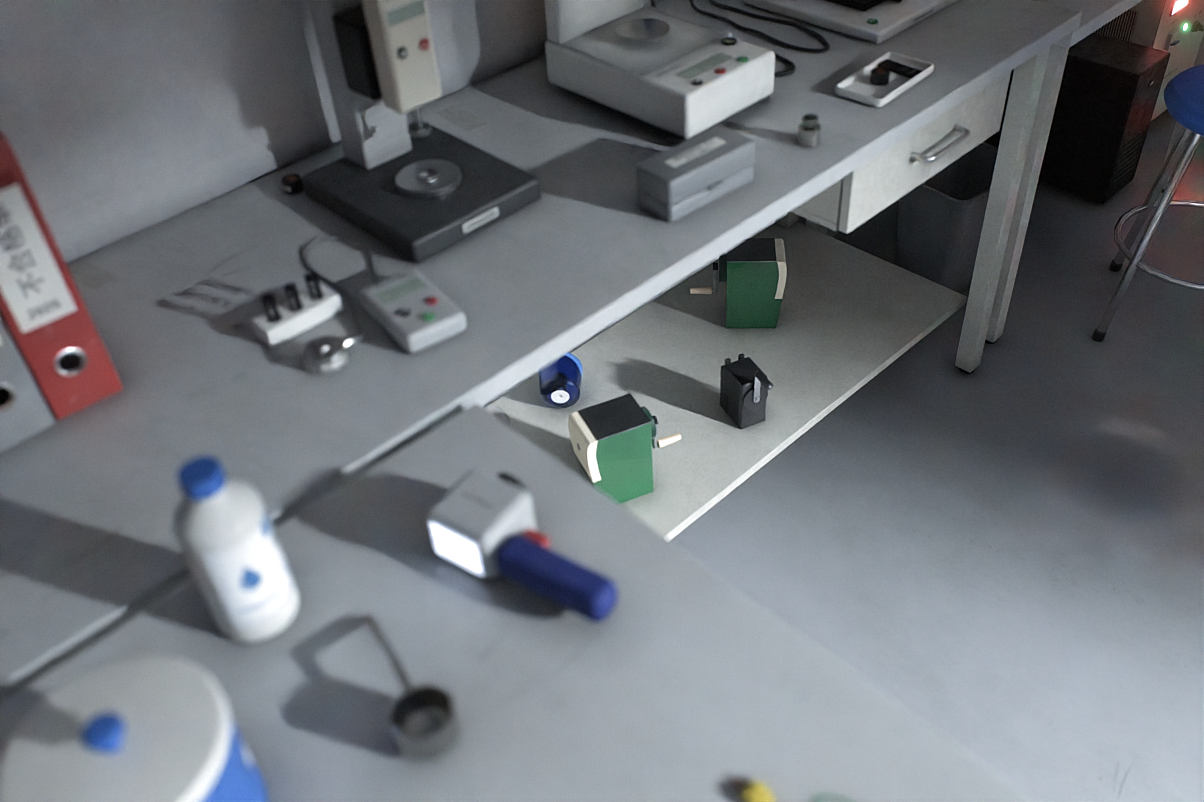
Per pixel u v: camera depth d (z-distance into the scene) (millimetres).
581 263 1385
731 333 2278
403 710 882
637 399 2138
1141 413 2267
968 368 2374
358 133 1491
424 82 1390
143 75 1421
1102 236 2761
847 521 2091
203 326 1331
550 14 1670
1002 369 2398
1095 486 2121
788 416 2075
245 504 894
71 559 1053
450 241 1423
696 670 915
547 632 954
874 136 1587
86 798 722
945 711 1770
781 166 1538
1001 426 2263
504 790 843
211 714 765
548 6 1664
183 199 1539
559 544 1030
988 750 1714
